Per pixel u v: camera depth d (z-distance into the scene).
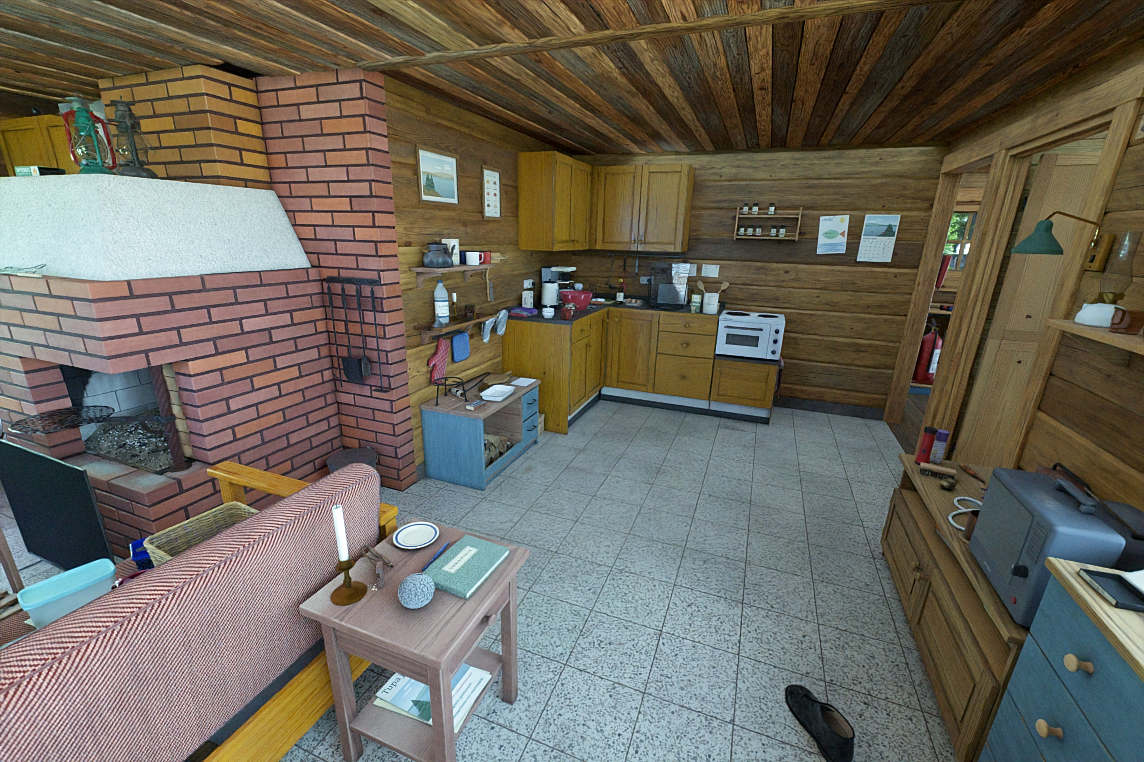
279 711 1.352
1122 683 0.901
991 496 1.493
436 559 1.461
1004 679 1.313
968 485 2.049
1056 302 2.027
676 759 1.494
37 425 2.263
